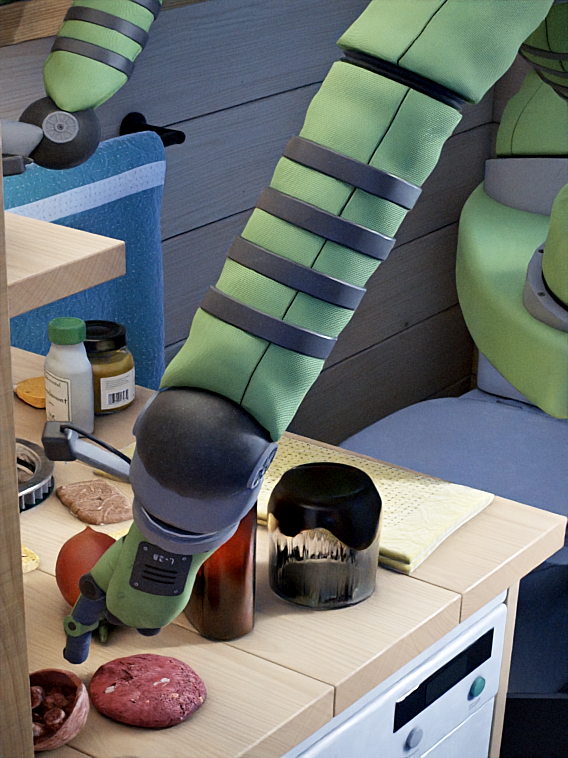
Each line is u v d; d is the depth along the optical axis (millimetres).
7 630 823
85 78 1609
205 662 1224
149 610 1119
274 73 2311
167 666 1186
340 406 2713
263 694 1188
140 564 1101
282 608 1295
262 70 2287
